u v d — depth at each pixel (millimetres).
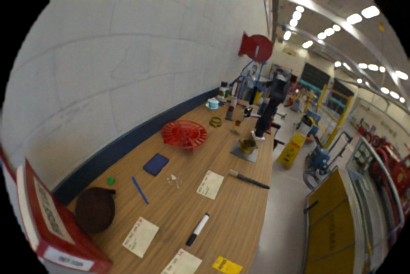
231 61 1497
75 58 183
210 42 858
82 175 325
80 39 162
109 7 171
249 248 325
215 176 563
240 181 566
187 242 310
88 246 147
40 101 115
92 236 217
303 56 12259
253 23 1663
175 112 839
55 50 98
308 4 2733
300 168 2080
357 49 3477
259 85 4570
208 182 531
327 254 525
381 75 2796
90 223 244
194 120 918
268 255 886
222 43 1043
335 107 12995
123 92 435
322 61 11197
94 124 355
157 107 681
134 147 595
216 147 727
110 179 394
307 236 993
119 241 253
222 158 666
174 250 290
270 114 721
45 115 147
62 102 201
